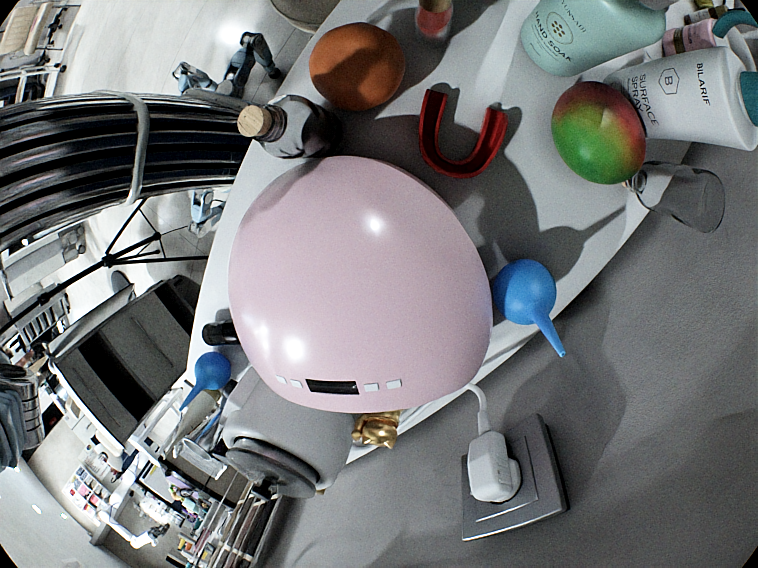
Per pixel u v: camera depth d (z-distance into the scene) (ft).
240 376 1.122
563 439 0.507
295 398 0.620
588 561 0.221
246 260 0.530
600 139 0.322
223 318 0.968
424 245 0.482
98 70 2.315
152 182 1.379
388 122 0.587
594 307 0.660
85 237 4.354
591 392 0.518
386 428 0.822
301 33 2.246
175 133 1.326
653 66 0.222
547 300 0.550
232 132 1.792
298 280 0.480
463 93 0.525
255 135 0.343
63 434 6.957
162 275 4.267
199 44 2.300
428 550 0.562
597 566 0.196
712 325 0.269
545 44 0.350
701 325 0.299
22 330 3.596
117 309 3.343
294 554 1.073
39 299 1.281
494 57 0.465
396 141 0.607
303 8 1.062
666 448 0.253
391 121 0.585
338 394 0.557
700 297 0.323
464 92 0.524
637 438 0.331
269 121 0.344
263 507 1.670
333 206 0.471
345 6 0.446
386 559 0.640
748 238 0.198
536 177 0.584
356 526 0.916
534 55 0.417
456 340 0.533
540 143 0.543
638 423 0.350
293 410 0.835
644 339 0.445
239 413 0.817
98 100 0.757
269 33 2.251
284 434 0.765
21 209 0.463
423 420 1.124
